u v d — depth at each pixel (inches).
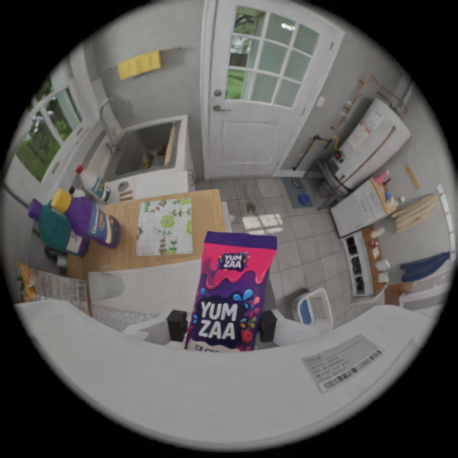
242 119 40.90
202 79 24.93
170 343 10.79
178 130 31.32
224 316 2.55
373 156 31.77
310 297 49.95
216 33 11.66
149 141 37.07
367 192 40.65
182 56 17.00
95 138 20.68
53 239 7.02
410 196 24.01
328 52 11.68
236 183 70.20
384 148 25.46
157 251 14.99
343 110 32.72
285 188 72.63
